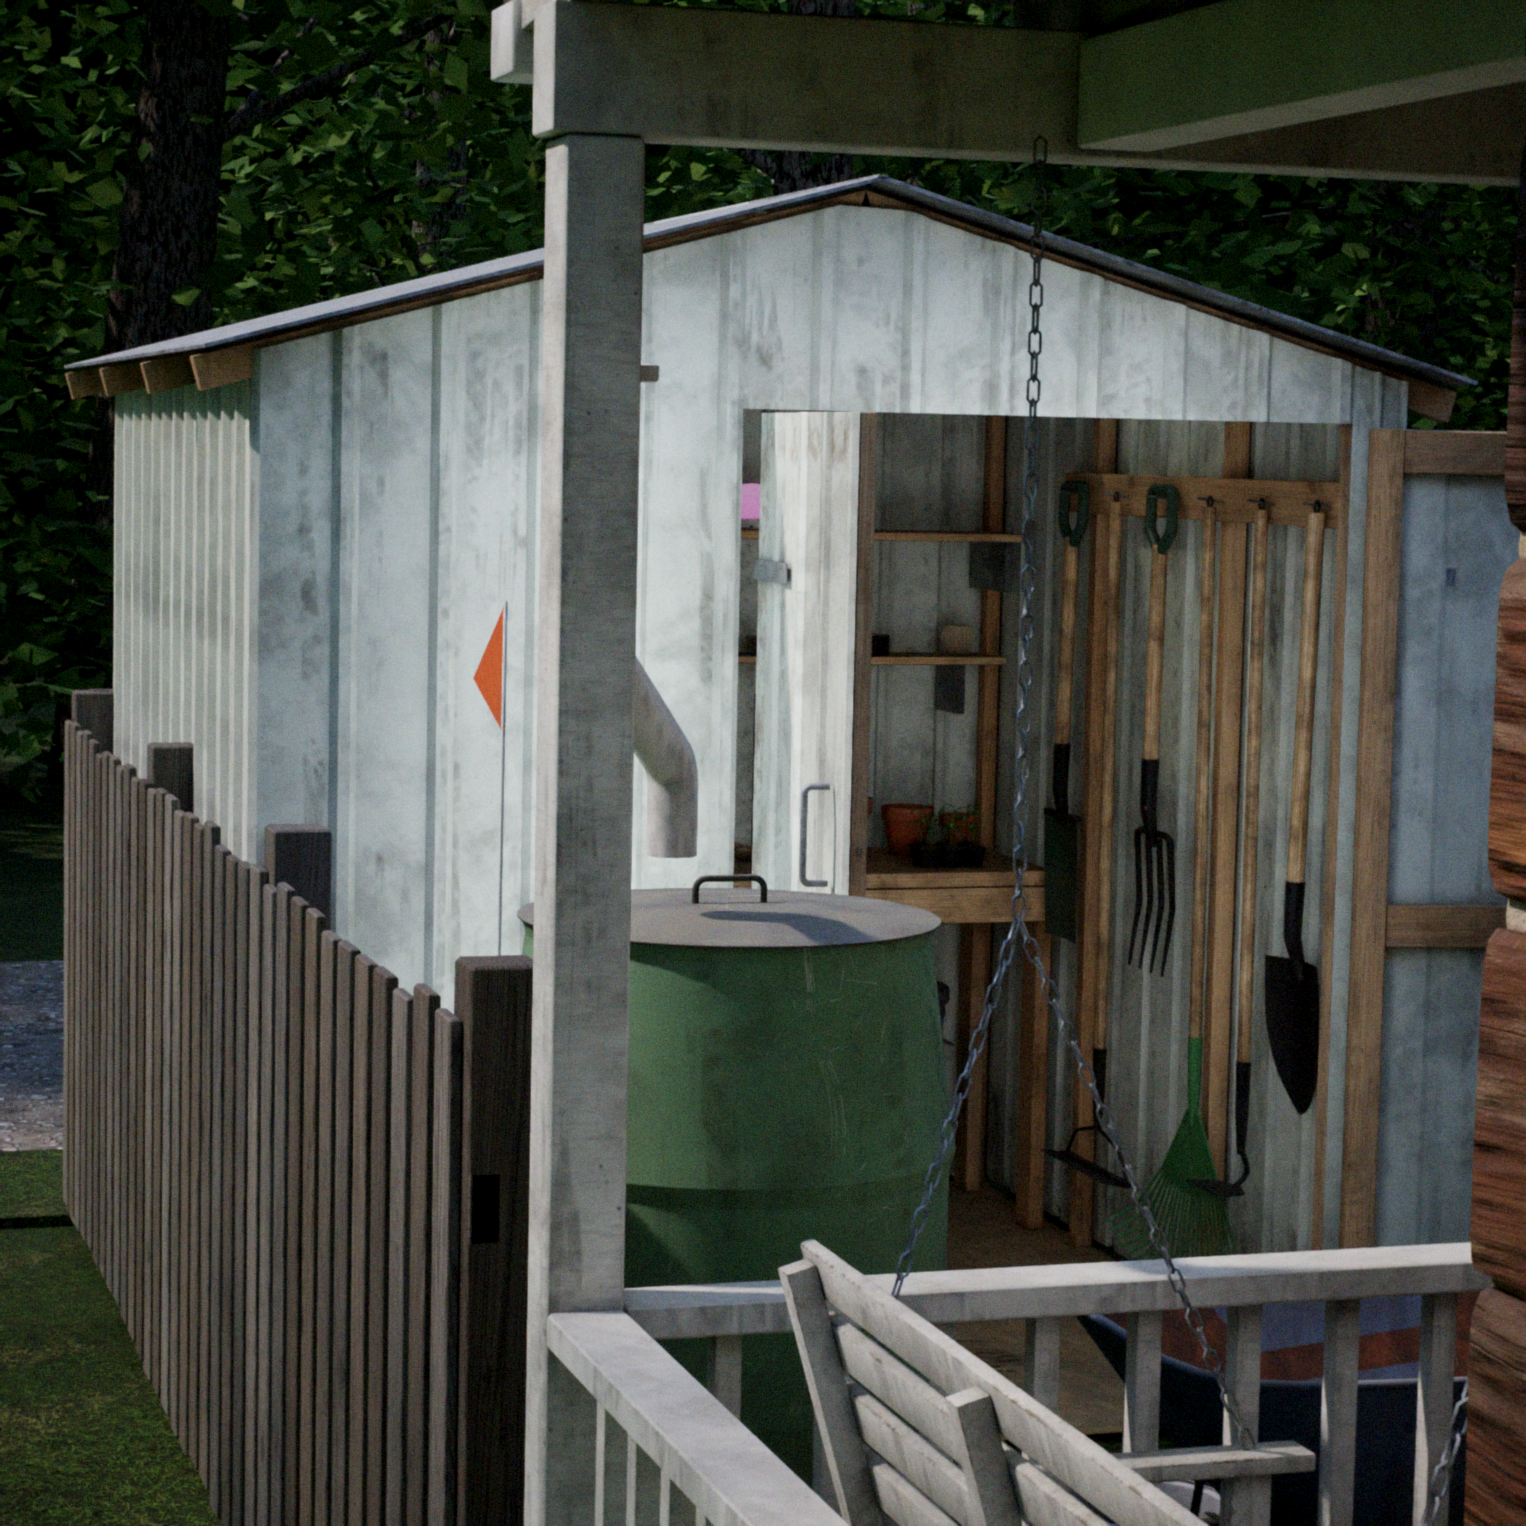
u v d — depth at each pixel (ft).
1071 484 25.385
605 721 12.143
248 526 19.181
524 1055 12.693
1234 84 11.188
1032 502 12.332
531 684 19.622
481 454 19.451
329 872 16.989
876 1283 12.811
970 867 26.308
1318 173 12.942
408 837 19.525
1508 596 5.670
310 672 19.271
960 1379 10.765
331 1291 15.193
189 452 21.606
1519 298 5.637
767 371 19.914
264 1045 16.845
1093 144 12.340
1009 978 27.607
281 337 19.088
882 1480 12.094
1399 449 20.786
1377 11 10.237
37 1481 19.923
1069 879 25.601
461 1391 12.791
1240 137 12.670
